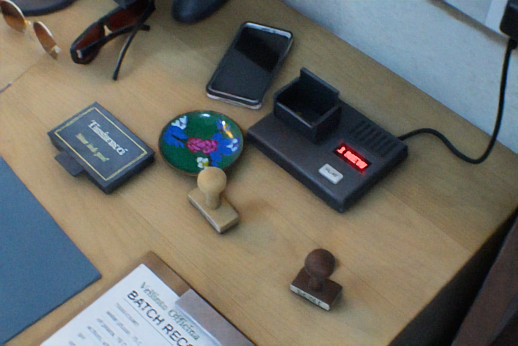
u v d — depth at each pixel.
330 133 0.849
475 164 0.852
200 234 0.787
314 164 0.819
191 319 0.709
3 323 0.712
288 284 0.750
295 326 0.720
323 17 1.015
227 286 0.748
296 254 0.772
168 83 0.928
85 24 1.000
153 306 0.727
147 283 0.743
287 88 0.847
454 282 0.846
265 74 0.924
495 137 0.790
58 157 0.829
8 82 0.928
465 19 0.828
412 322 0.735
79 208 0.806
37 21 0.921
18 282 0.742
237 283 0.750
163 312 0.723
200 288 0.746
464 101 0.905
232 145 0.855
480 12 0.755
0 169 0.835
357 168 0.816
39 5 1.007
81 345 0.698
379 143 0.840
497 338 0.582
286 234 0.788
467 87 0.888
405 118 0.896
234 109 0.901
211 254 0.771
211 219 0.782
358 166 0.818
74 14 1.013
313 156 0.826
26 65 0.948
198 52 0.964
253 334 0.714
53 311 0.726
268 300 0.738
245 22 0.982
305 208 0.810
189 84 0.927
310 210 0.808
